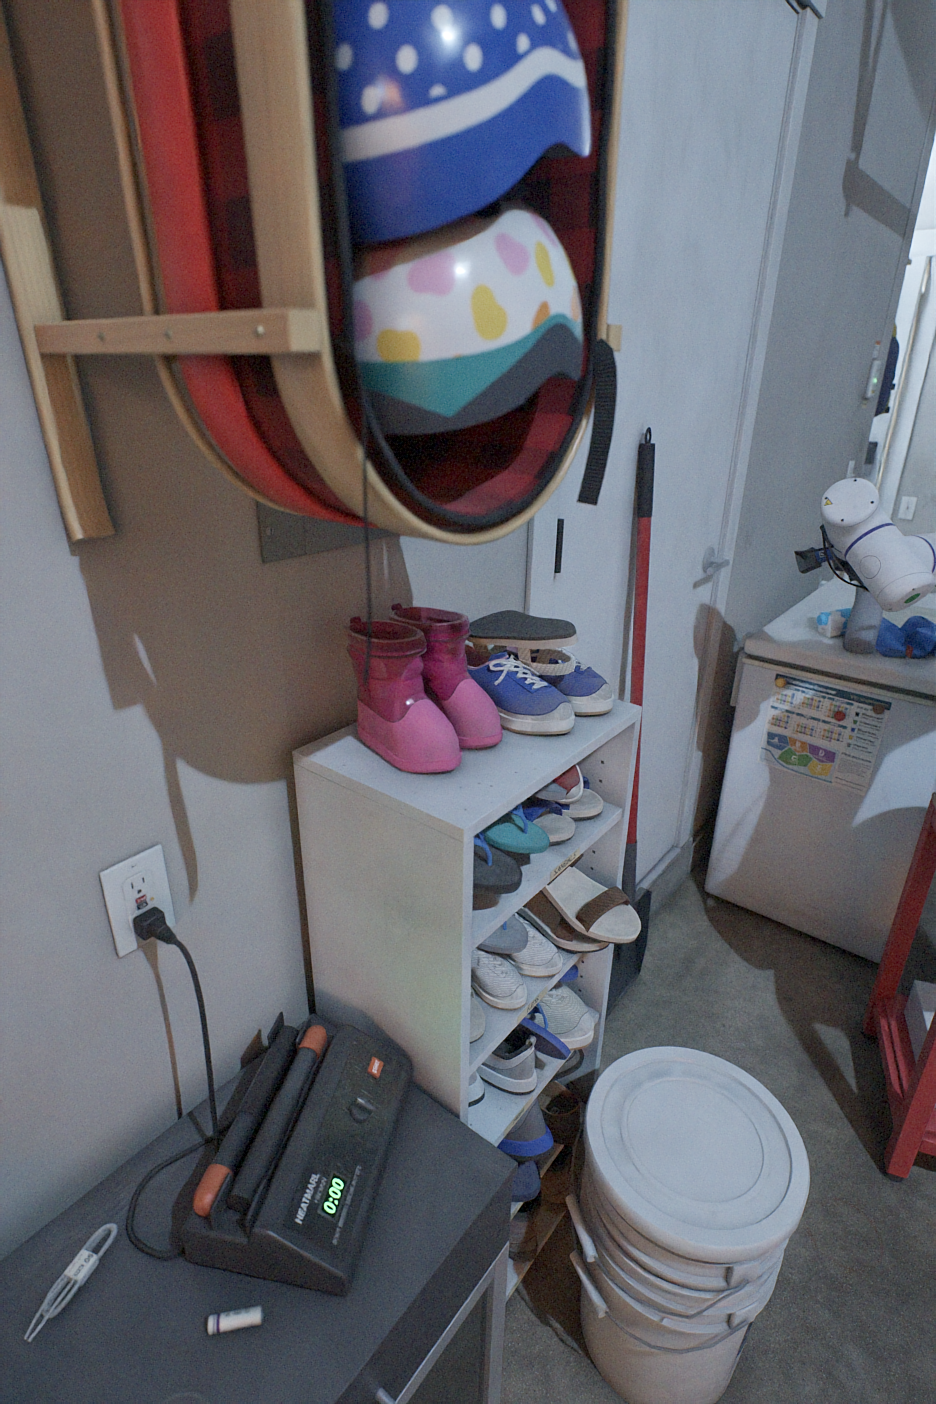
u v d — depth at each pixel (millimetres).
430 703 879
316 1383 685
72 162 596
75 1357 700
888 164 2244
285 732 935
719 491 1865
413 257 454
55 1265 772
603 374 634
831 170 1892
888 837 1967
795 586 2675
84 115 594
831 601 2386
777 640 2023
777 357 1938
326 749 926
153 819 817
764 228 1665
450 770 882
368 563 477
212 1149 889
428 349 465
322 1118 841
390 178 420
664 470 1588
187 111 436
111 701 742
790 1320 1318
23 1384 681
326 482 547
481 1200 839
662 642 1831
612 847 1152
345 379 453
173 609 769
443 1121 927
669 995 2006
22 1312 733
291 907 1029
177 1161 875
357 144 413
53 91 574
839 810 2026
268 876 978
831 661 1916
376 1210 827
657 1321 1065
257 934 990
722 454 1818
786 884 2192
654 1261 1033
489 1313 971
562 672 991
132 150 486
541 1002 1208
